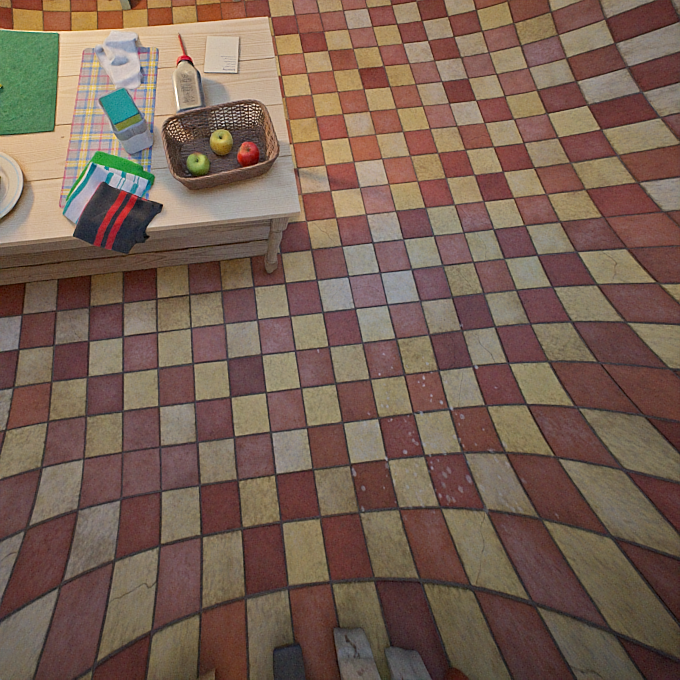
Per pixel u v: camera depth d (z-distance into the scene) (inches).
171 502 55.85
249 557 53.90
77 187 37.87
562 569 55.38
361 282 67.07
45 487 56.80
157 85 43.57
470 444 58.56
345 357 62.74
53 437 58.78
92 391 60.94
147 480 56.78
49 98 42.70
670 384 62.56
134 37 45.67
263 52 45.25
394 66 83.61
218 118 42.06
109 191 37.40
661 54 81.72
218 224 40.98
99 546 54.62
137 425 59.24
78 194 37.65
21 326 64.53
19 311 65.28
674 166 74.20
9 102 42.45
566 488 57.68
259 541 54.39
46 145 40.81
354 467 57.36
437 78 82.46
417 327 64.40
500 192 73.11
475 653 52.86
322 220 71.13
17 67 44.06
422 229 70.50
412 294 66.34
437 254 68.87
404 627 52.78
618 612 55.02
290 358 62.64
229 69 44.13
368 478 56.88
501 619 53.70
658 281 67.48
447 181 74.07
